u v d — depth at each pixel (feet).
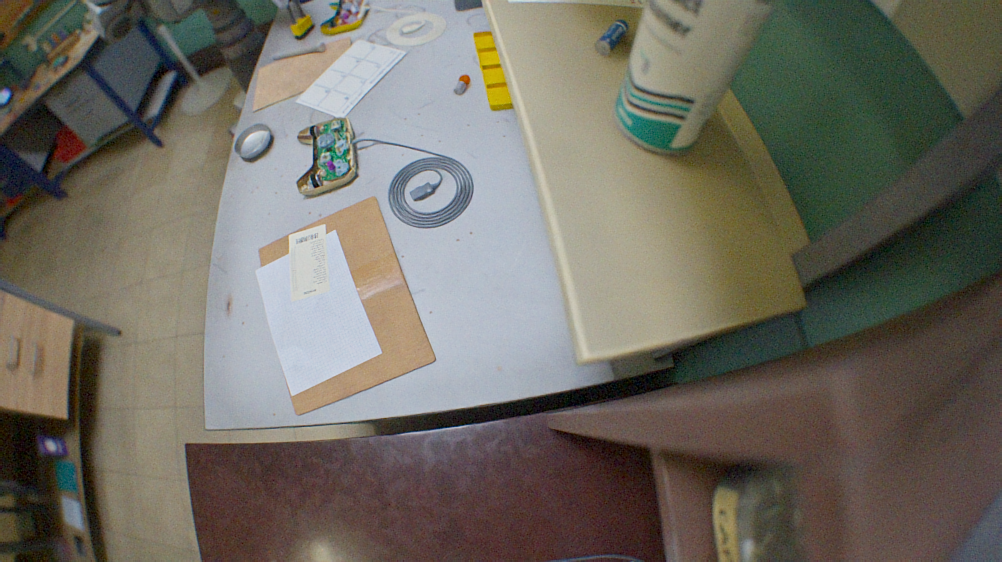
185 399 3.924
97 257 4.685
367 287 1.731
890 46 0.364
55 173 4.950
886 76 0.404
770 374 0.340
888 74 0.397
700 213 0.749
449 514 1.426
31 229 5.112
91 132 4.213
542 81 0.877
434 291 1.744
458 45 2.318
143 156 5.389
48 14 2.677
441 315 1.707
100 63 3.463
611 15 0.991
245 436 3.799
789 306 0.677
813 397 0.180
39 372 2.498
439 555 1.365
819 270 0.631
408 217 1.871
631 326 0.674
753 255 0.716
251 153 1.967
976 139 0.213
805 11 0.538
